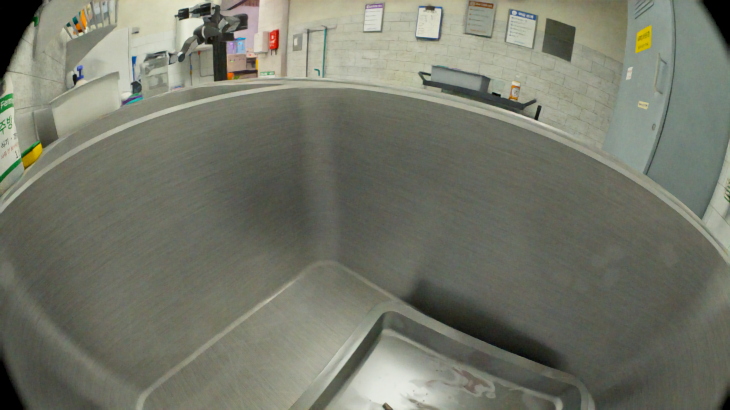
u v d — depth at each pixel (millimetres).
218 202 206
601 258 153
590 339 180
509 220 200
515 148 170
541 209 177
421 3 1514
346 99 245
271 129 226
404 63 1916
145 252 150
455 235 242
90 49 348
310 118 258
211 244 214
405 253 295
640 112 473
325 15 2047
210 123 168
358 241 337
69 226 78
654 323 118
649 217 110
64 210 72
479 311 264
